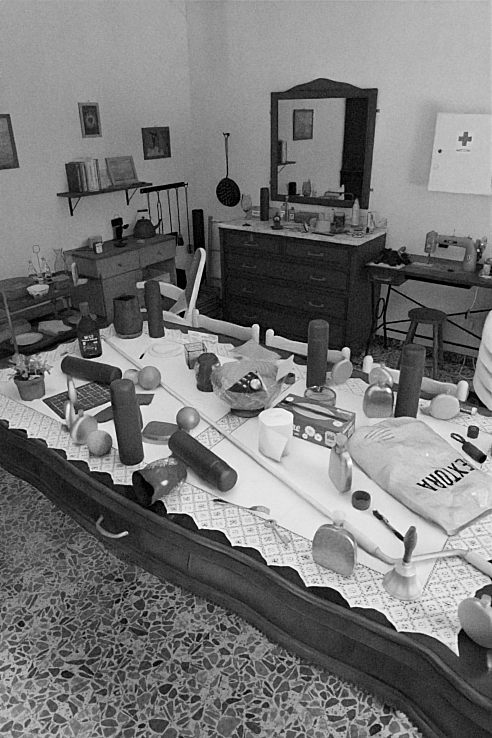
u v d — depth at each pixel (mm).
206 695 1652
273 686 1675
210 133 4345
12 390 1868
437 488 1272
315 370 1783
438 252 3591
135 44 3756
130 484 1380
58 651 1797
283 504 1300
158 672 1725
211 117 4279
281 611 1095
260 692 1658
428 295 3750
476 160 3100
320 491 1342
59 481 1499
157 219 4387
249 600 1149
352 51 3424
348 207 3828
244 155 4229
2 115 3106
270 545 1175
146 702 1634
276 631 1104
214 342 2194
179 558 1240
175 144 4332
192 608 1953
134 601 1985
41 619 1915
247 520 1251
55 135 3440
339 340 3751
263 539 1193
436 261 3504
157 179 4272
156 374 1825
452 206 3422
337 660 1037
